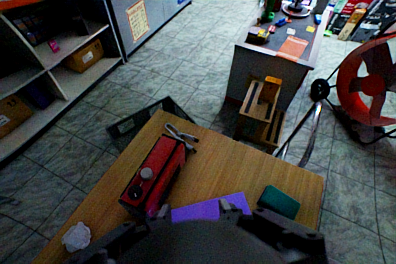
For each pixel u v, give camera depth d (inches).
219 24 112.51
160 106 73.38
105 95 81.03
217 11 120.64
